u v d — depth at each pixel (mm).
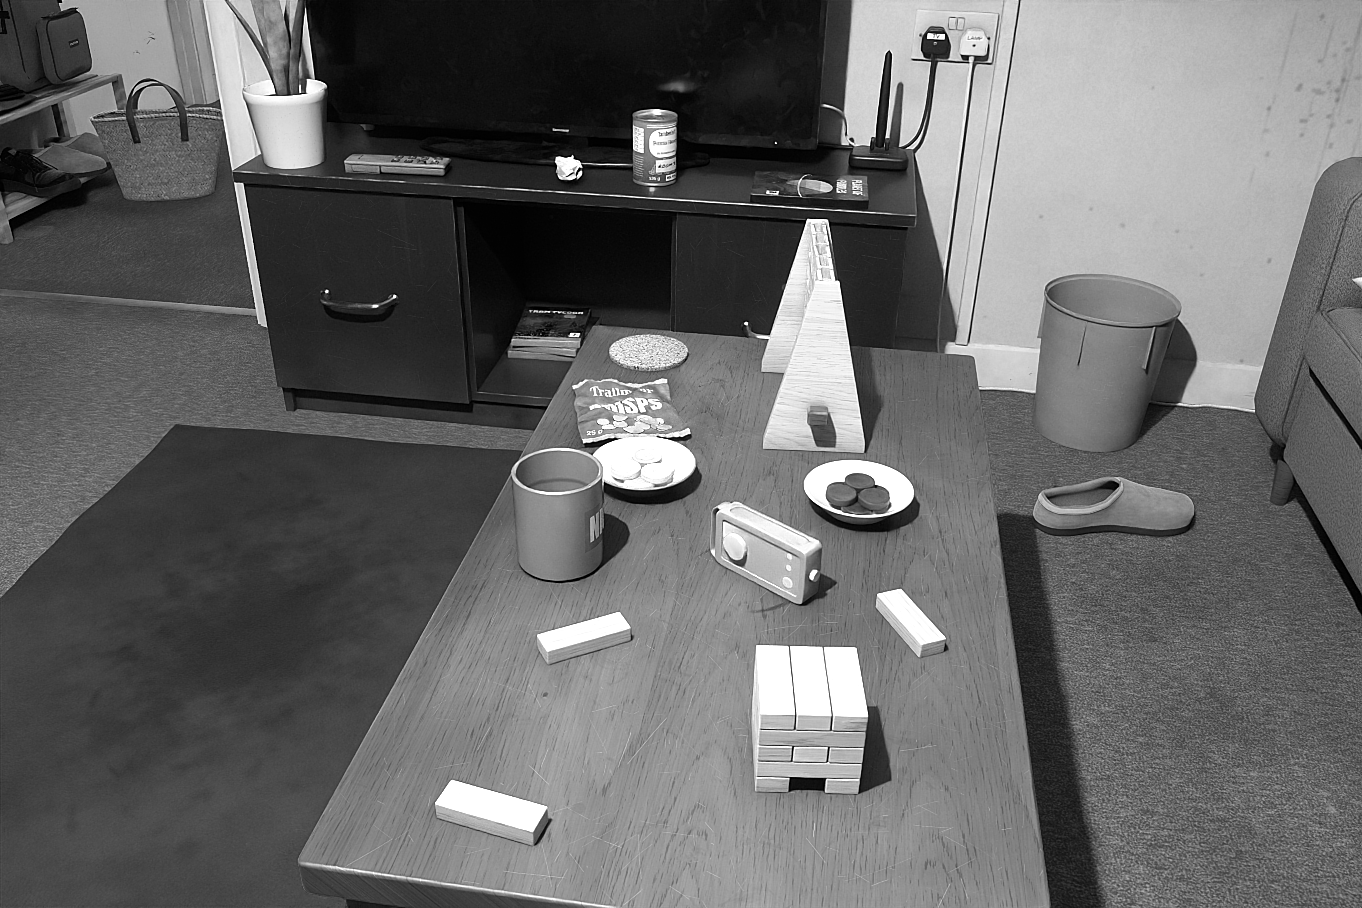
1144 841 1389
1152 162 2179
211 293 2796
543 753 883
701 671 967
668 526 1154
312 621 1712
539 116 2104
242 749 1484
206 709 1546
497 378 2251
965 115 2166
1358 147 2111
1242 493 2084
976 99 2173
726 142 2076
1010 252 2303
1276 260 2232
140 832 1365
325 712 1546
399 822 822
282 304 2149
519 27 2032
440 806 818
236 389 2364
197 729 1514
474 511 1975
